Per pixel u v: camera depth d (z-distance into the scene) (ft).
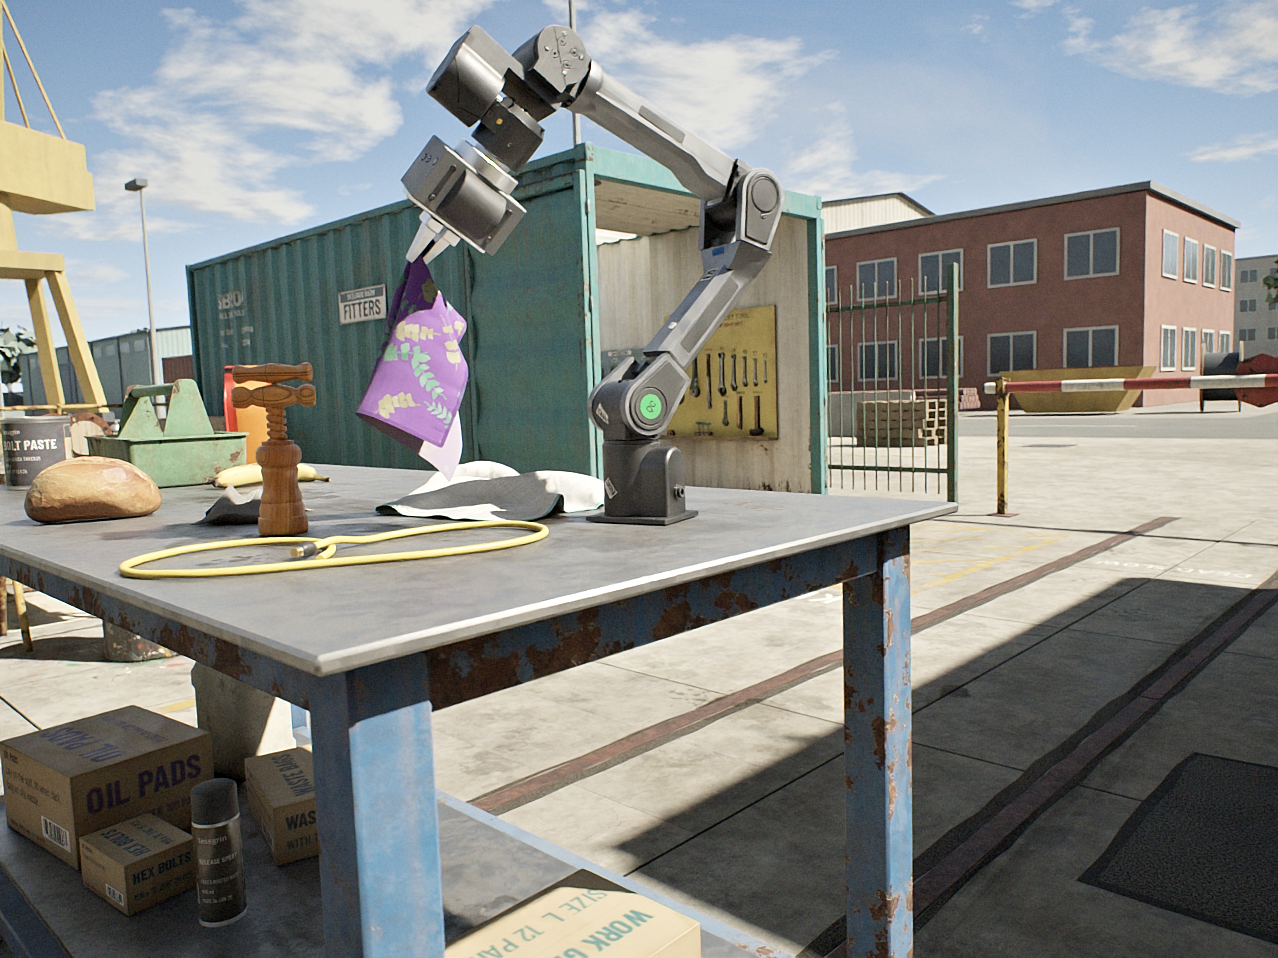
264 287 27.740
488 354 20.113
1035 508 23.805
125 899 4.563
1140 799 7.258
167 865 4.706
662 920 3.606
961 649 11.480
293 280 26.476
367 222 23.348
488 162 2.984
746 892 6.107
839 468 27.506
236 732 6.120
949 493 25.126
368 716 1.916
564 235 18.128
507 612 2.009
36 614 15.218
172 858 4.725
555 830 7.065
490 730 9.233
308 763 5.580
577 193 17.697
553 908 3.715
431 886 2.045
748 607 2.896
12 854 5.254
